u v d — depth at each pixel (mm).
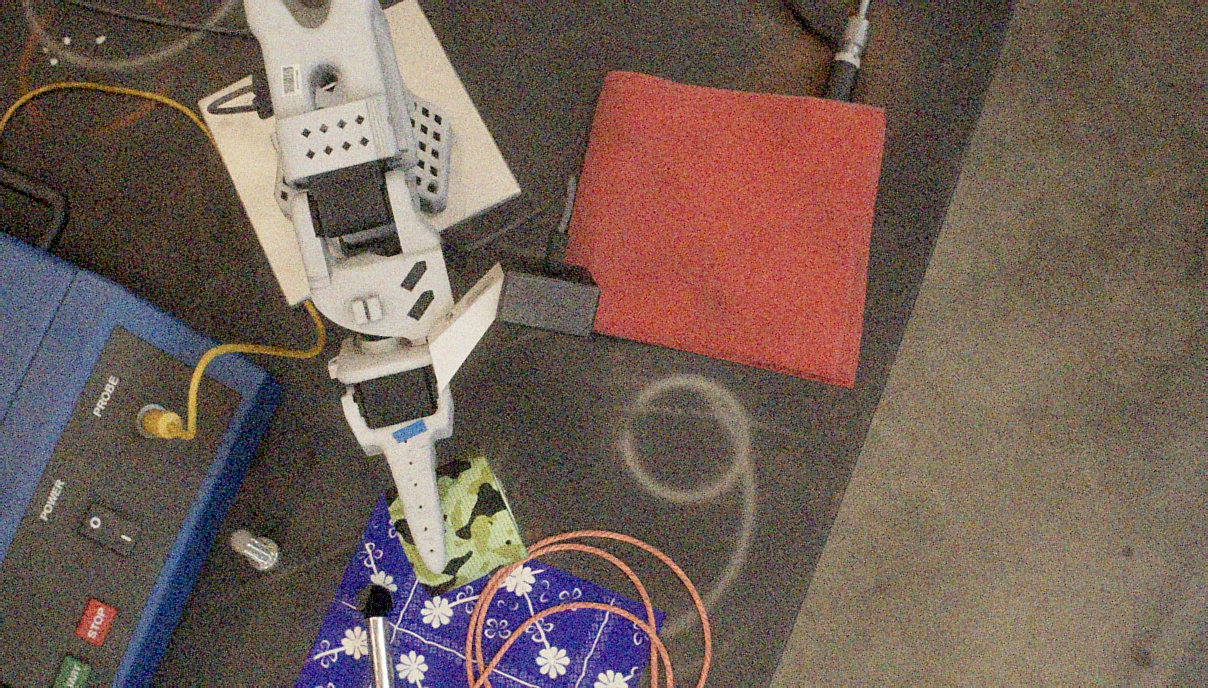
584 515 741
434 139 777
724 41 827
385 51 643
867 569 1605
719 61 823
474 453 624
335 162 588
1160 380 1674
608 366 766
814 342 763
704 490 746
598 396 761
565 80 819
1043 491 1633
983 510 1626
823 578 1602
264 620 723
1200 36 1826
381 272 597
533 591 728
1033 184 1754
